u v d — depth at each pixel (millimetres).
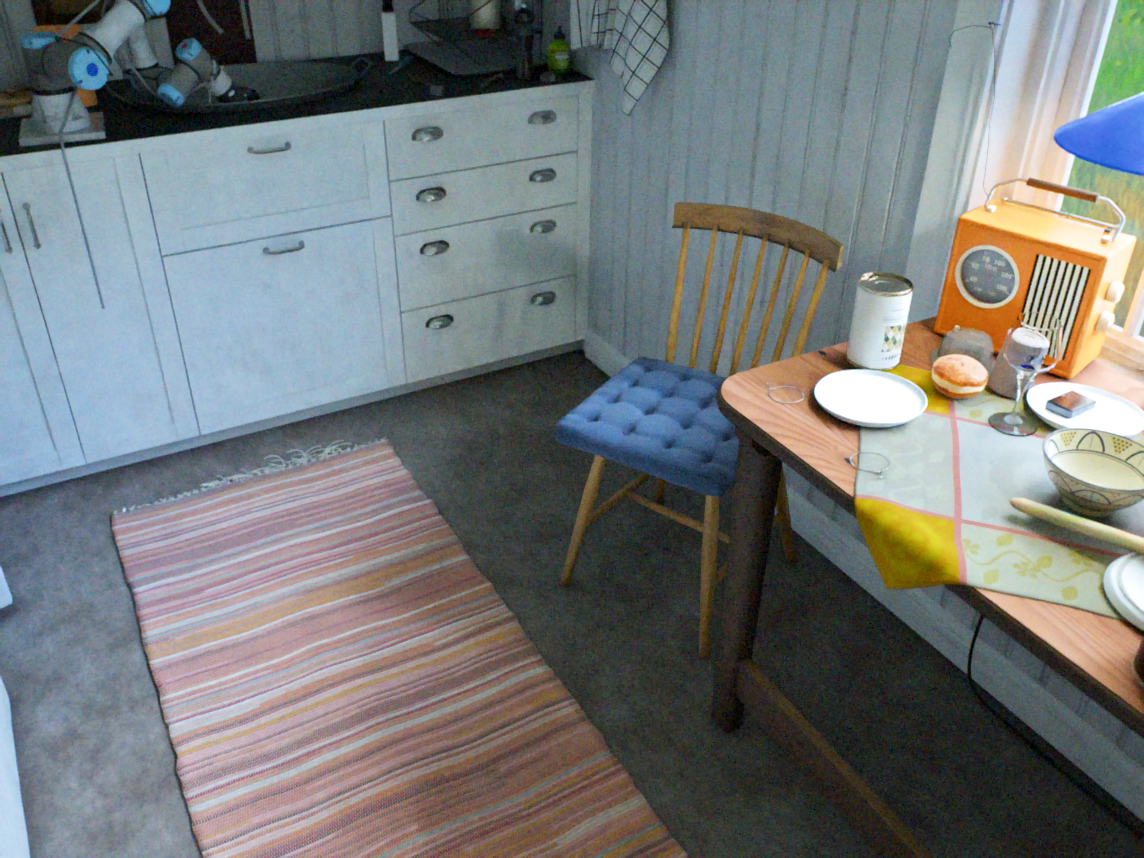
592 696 2160
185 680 2180
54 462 2720
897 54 1977
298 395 2986
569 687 2181
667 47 2554
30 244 2440
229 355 2830
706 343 2809
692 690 2177
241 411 2920
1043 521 1442
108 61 2341
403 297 3004
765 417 1674
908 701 2157
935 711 2134
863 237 2182
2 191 2358
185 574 2471
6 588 2303
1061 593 1313
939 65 1897
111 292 2593
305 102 2719
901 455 1581
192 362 2778
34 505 2708
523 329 3273
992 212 1823
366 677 2192
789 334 2483
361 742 2044
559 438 2145
